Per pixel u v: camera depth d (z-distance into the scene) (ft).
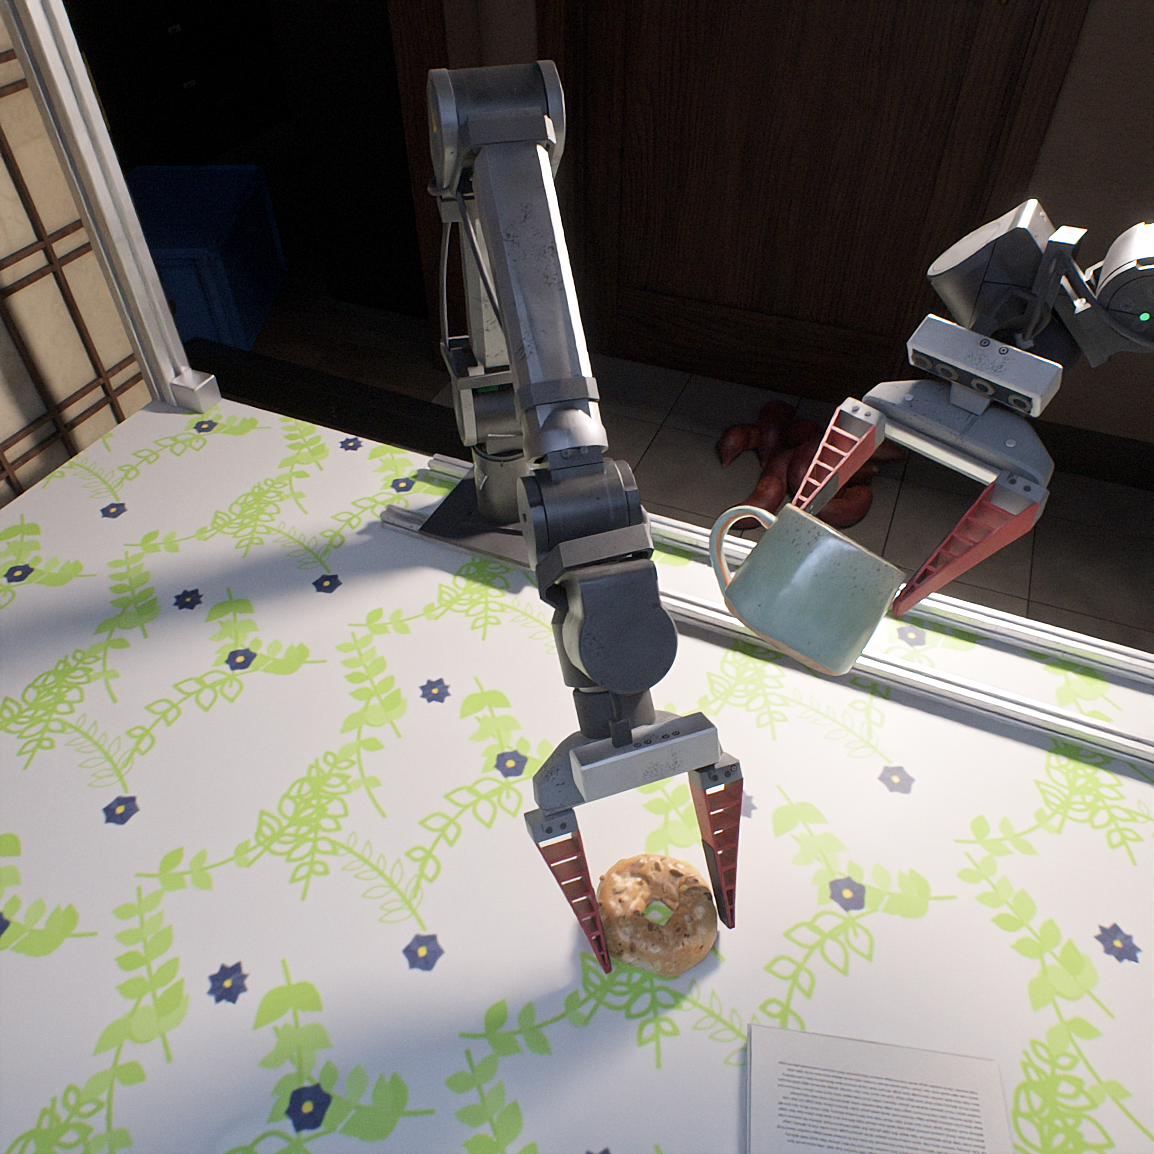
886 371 7.344
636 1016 1.989
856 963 2.069
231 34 11.350
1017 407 1.839
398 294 8.788
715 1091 1.882
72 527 3.156
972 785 2.402
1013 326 2.007
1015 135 5.714
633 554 1.891
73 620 2.841
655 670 1.714
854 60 6.035
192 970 2.064
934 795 2.381
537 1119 1.846
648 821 2.330
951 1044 1.945
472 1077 1.903
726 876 2.096
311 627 2.816
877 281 6.934
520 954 2.087
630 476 1.887
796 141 6.505
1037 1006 2.000
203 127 11.336
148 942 2.110
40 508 3.230
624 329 8.048
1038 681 2.652
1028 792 2.386
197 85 11.077
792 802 2.368
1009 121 5.711
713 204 7.038
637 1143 1.815
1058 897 2.180
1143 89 5.347
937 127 6.102
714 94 6.513
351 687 2.646
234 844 2.288
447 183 2.072
